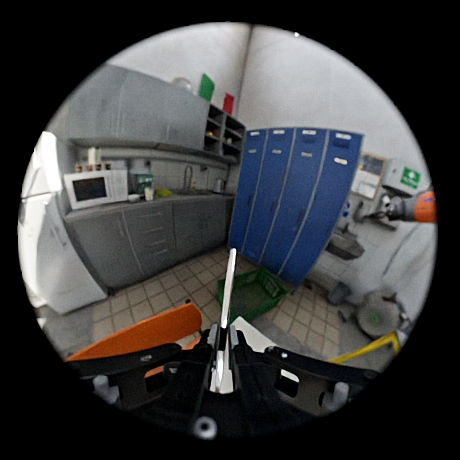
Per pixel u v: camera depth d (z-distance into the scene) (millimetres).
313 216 857
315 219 850
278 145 881
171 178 1324
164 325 235
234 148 1518
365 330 538
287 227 1059
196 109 830
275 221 1138
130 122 527
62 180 314
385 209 545
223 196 1393
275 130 841
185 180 1411
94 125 349
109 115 386
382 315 442
